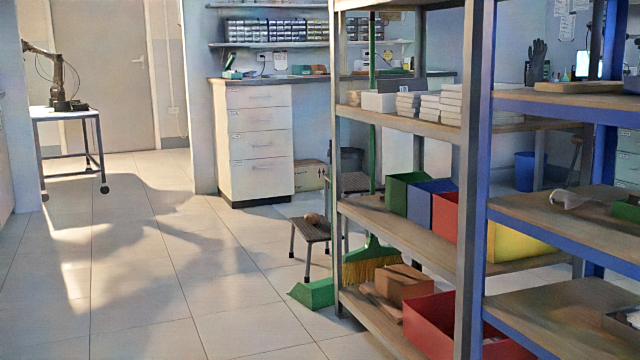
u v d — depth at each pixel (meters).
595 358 1.169
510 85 1.504
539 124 1.506
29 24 6.006
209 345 2.190
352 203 2.240
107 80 6.382
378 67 4.888
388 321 2.089
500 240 1.576
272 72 4.572
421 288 2.150
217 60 4.402
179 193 4.594
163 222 3.808
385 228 1.918
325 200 3.080
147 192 4.651
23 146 4.046
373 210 2.136
